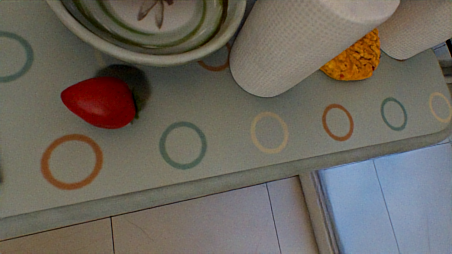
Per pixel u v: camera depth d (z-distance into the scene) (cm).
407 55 18.3
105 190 11.2
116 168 11.6
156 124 12.6
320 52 9.7
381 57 18.6
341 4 7.7
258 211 100.8
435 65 20.2
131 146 12.0
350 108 16.5
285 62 10.7
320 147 15.1
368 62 16.9
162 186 12.0
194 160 12.7
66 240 80.0
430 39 16.3
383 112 17.3
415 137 17.8
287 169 14.4
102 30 11.6
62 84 11.7
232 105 14.1
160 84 13.1
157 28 12.9
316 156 15.0
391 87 18.1
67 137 11.3
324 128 15.5
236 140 13.6
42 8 12.2
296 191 107.8
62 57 12.0
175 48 12.5
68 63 12.0
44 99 11.3
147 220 88.2
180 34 13.1
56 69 11.8
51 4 10.1
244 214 98.9
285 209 104.4
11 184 10.3
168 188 12.2
